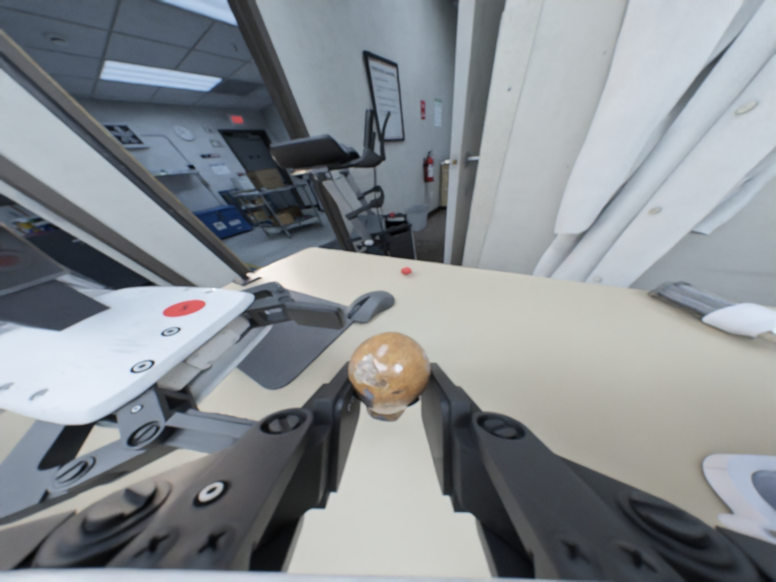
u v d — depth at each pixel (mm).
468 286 398
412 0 1519
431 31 1797
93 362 89
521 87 328
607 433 180
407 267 458
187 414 77
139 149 2982
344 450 55
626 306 301
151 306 120
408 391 56
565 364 239
